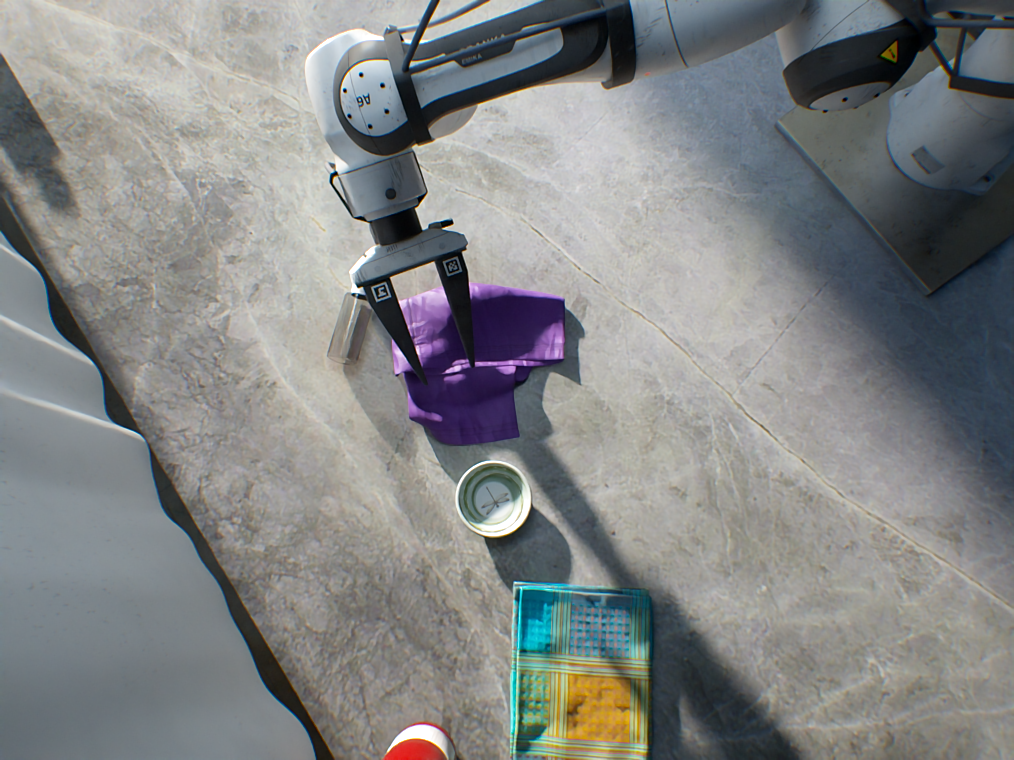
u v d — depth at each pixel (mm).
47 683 538
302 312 1062
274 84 1149
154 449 1019
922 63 1125
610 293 1063
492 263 1076
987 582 964
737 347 1042
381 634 959
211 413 1030
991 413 1015
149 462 1011
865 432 1011
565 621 946
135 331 1059
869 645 948
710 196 1096
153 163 1121
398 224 852
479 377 1009
